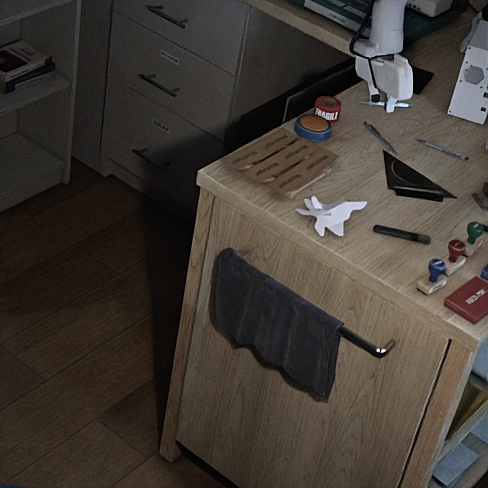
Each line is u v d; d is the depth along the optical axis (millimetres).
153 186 3810
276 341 2385
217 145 3464
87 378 3139
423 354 2223
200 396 2737
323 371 2334
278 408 2570
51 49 3590
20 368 3131
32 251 3532
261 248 2391
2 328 3244
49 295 3384
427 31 3073
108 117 3734
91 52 3687
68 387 3102
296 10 3095
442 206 2452
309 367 2363
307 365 2362
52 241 3585
